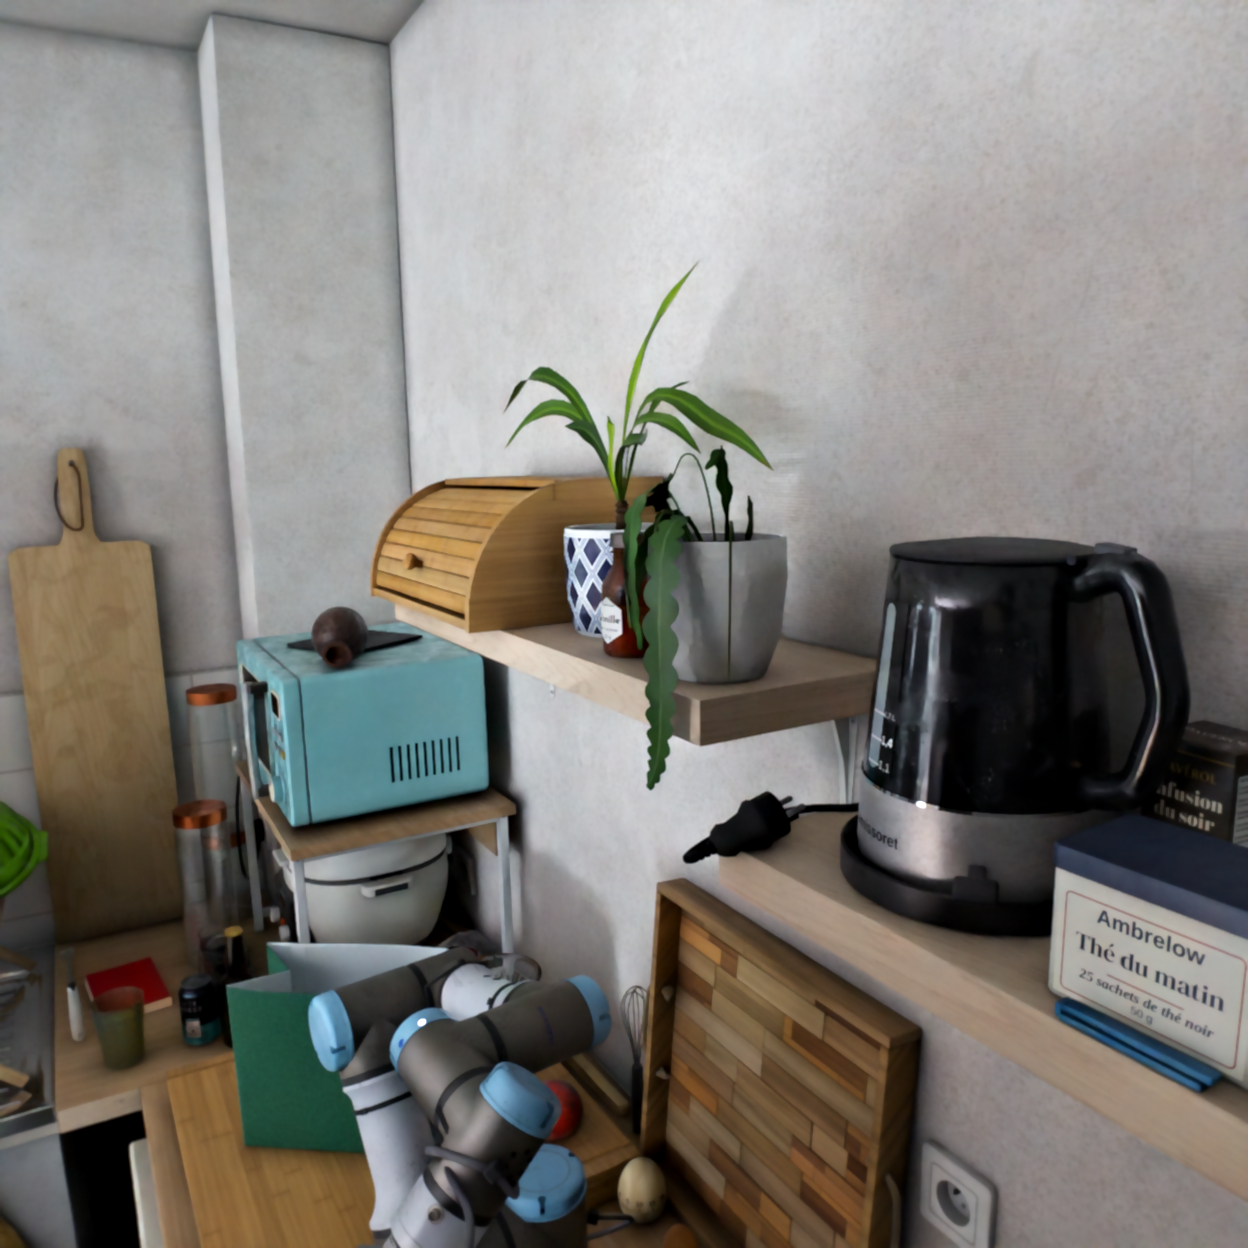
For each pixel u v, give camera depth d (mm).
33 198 1775
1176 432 635
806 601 976
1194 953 449
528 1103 703
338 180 1861
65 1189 1485
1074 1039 487
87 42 1783
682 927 1223
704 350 1082
